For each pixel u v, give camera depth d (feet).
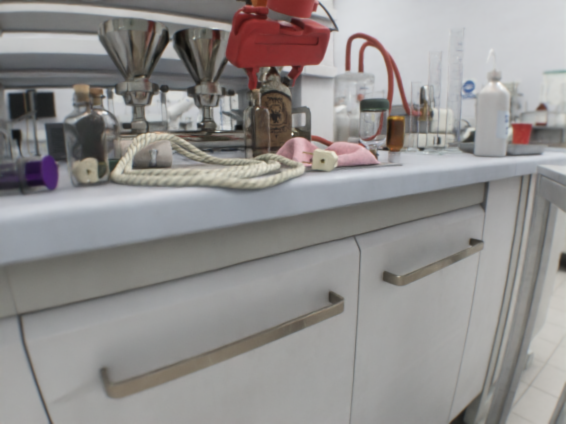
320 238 1.405
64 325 0.882
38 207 0.714
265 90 1.897
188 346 1.109
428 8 10.882
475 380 2.855
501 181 2.325
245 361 1.261
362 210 1.525
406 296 1.831
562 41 7.649
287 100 1.977
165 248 1.031
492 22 9.187
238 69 3.164
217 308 1.147
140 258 0.991
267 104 1.915
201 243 1.097
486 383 3.041
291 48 1.777
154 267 1.021
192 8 3.035
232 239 1.161
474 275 2.329
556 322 4.975
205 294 1.113
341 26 14.498
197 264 1.103
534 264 1.936
